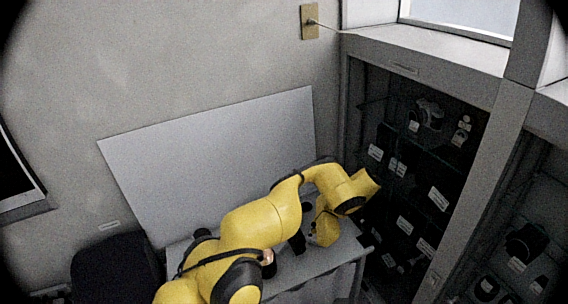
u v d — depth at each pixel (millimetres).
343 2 921
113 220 1013
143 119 871
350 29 984
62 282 1056
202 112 937
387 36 855
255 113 1018
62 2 612
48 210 798
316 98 1106
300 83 1040
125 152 890
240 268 477
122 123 848
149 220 1040
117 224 1028
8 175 673
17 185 700
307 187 1296
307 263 1009
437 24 889
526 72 452
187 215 1100
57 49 665
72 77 718
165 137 924
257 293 477
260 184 1177
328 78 1079
